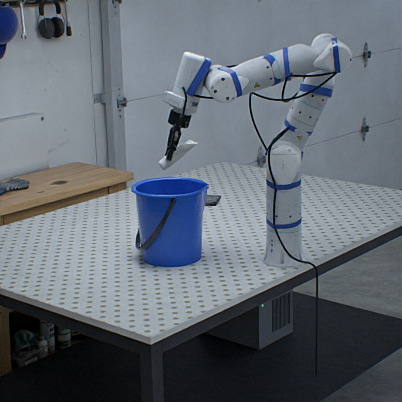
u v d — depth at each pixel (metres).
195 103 3.272
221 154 5.731
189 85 3.238
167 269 3.352
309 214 3.972
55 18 4.590
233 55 5.666
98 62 4.941
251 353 4.118
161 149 5.326
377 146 7.093
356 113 6.801
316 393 3.741
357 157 6.905
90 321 2.944
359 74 6.746
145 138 5.215
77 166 4.694
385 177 7.254
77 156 4.934
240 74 3.145
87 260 3.470
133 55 5.045
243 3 5.661
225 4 5.539
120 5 4.919
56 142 4.813
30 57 4.605
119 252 3.550
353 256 3.626
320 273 3.463
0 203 4.057
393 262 5.936
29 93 4.635
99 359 4.099
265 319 4.151
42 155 4.646
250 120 5.890
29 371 4.002
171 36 5.241
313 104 3.270
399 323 4.394
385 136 7.159
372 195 4.237
